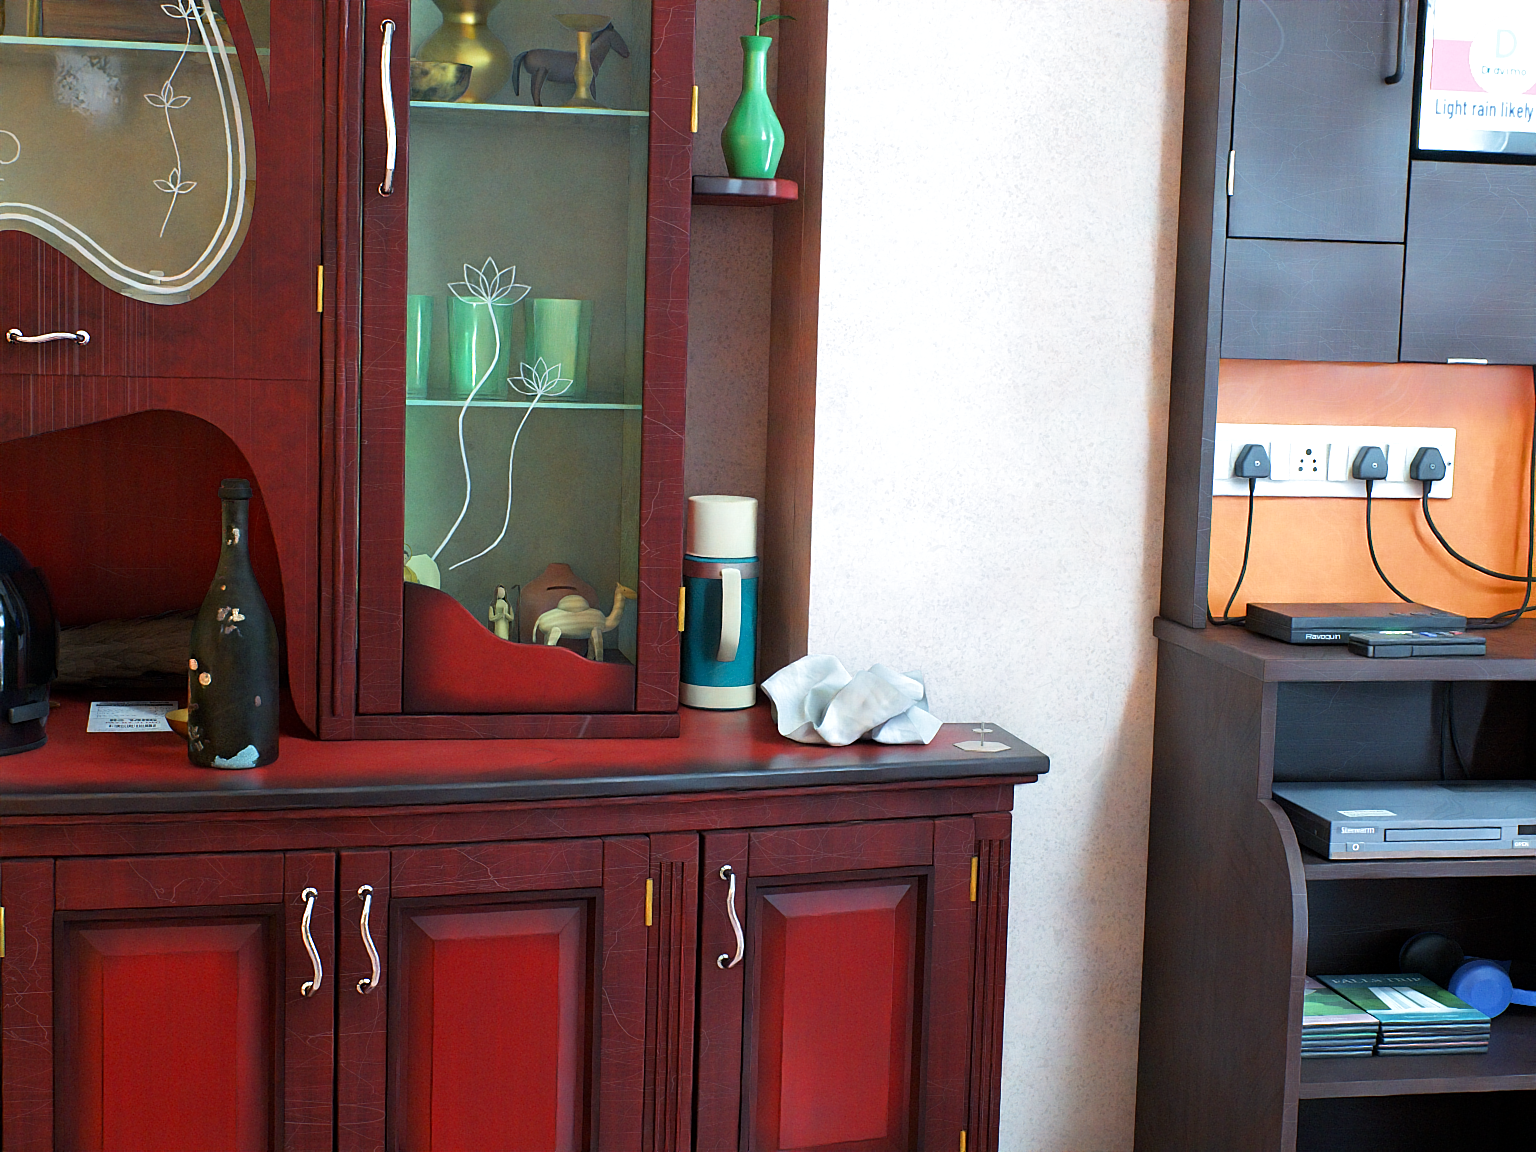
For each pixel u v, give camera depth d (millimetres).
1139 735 3079
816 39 2954
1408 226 2949
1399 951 3177
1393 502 3095
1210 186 2905
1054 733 3056
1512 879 3197
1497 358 2992
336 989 2587
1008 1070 3097
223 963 2536
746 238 3186
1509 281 2983
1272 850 2717
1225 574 3061
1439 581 3120
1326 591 3091
